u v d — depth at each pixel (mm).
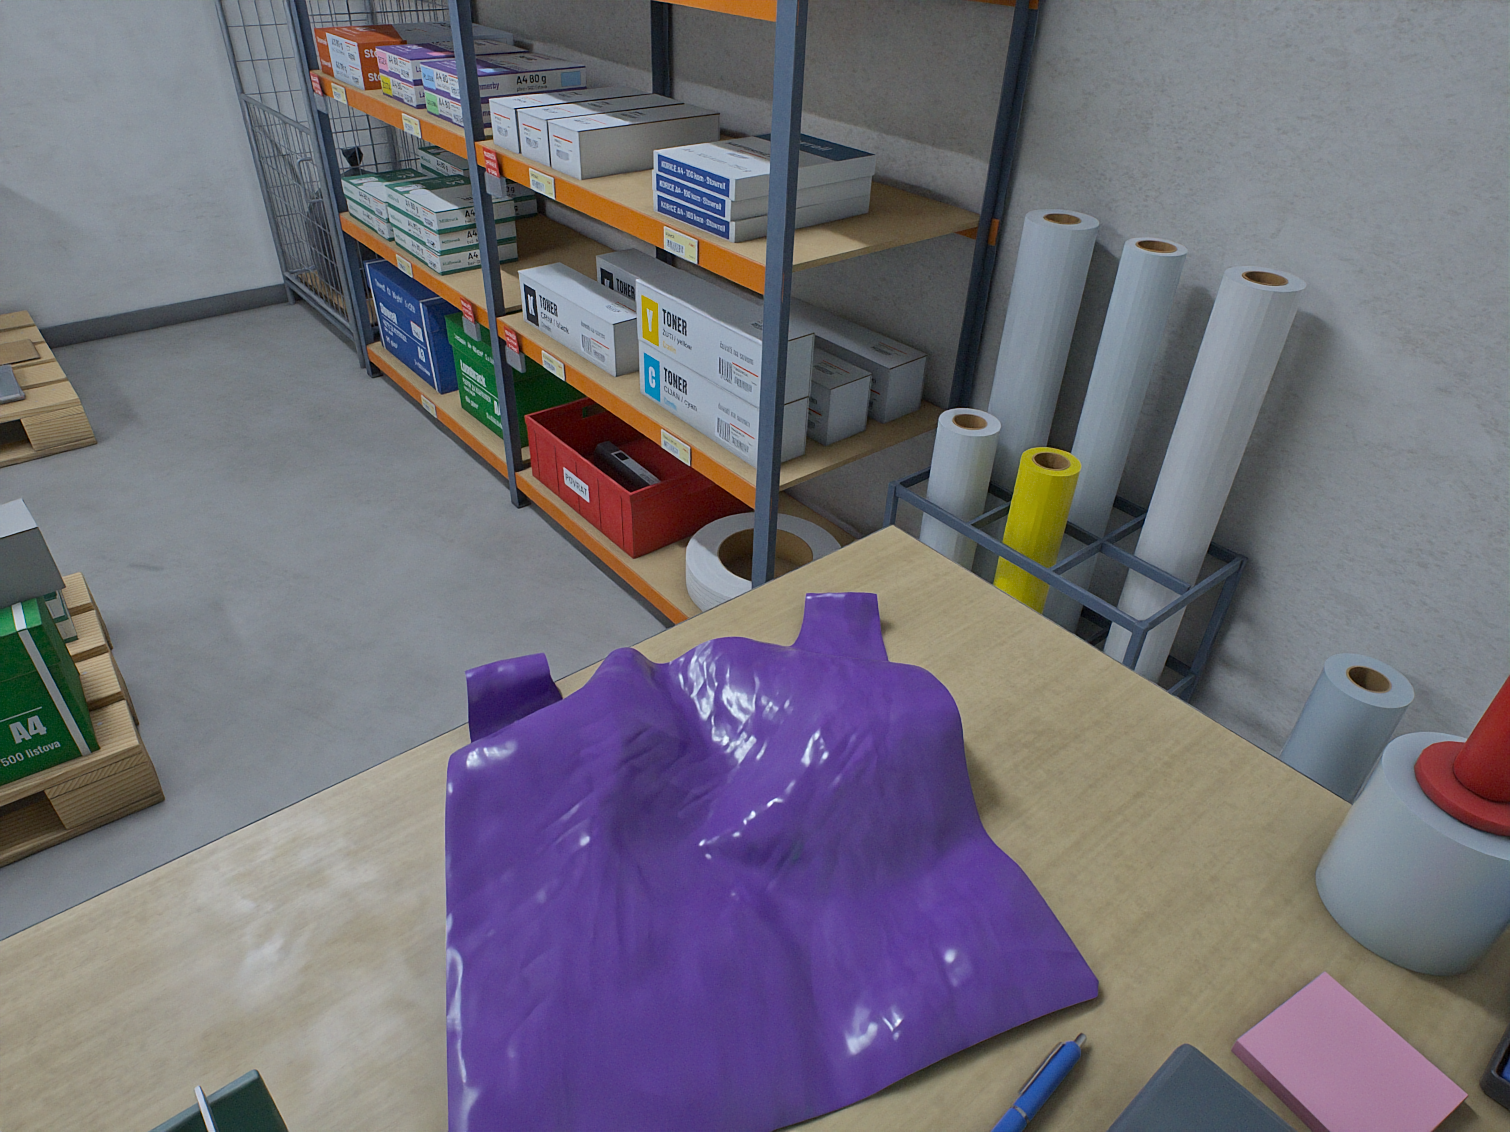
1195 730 689
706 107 2176
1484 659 1319
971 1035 491
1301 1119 471
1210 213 1398
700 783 611
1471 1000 526
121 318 3334
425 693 1952
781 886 564
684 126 1871
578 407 2434
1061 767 656
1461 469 1262
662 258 2466
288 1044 486
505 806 538
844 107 1863
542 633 2117
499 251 2505
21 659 1463
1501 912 503
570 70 2173
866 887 566
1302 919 564
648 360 1859
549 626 2137
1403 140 1188
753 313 1673
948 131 1697
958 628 775
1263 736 1625
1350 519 1393
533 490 2411
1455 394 1238
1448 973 535
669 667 705
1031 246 1477
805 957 530
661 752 602
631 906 511
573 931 500
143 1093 464
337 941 533
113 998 502
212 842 584
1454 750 529
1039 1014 504
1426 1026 513
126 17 2974
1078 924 556
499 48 2359
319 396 3019
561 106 1910
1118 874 586
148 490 2542
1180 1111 434
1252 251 1371
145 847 1628
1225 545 1559
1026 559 1492
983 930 529
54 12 2864
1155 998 521
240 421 2869
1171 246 1386
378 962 524
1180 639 1687
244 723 1869
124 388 3022
